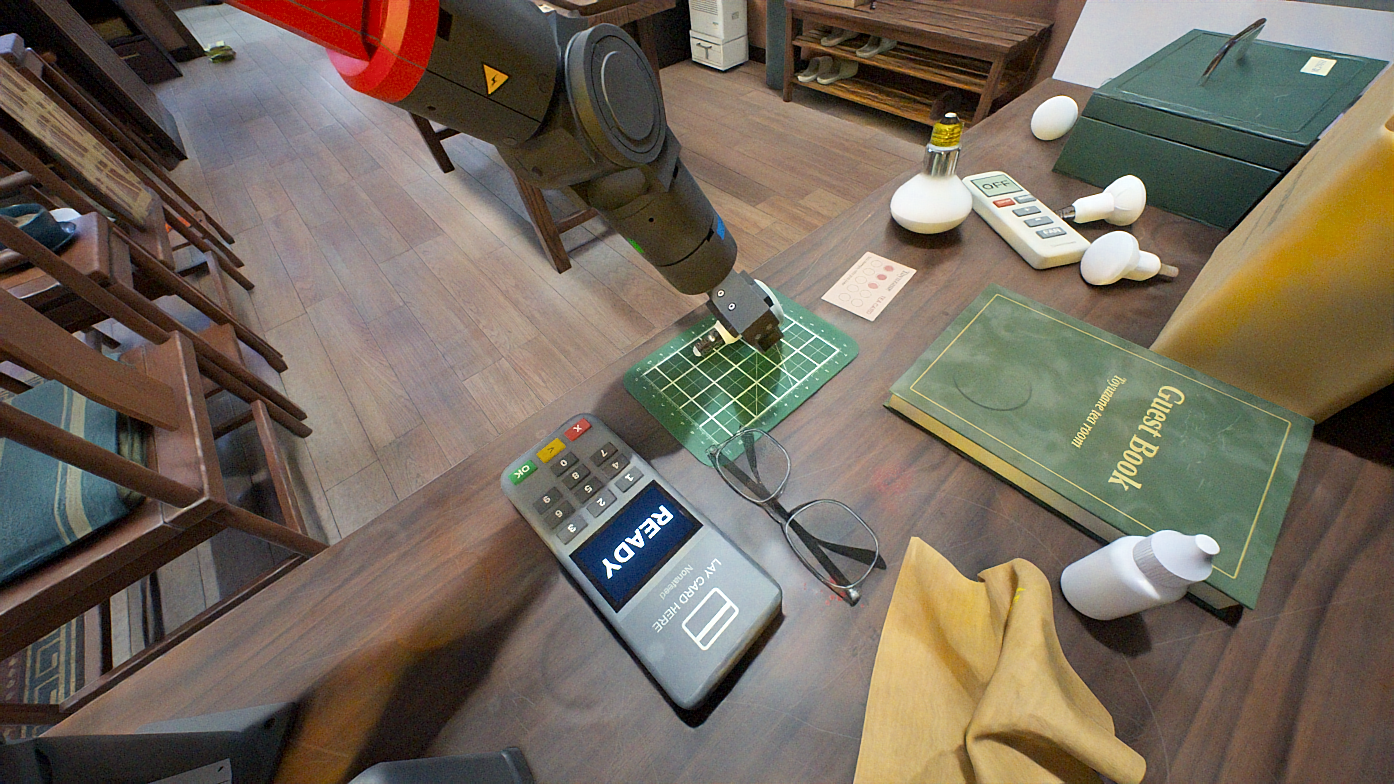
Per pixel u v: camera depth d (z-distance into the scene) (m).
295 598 0.302
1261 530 0.266
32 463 0.811
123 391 0.846
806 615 0.275
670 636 0.246
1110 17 0.944
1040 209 0.472
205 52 3.975
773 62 2.610
